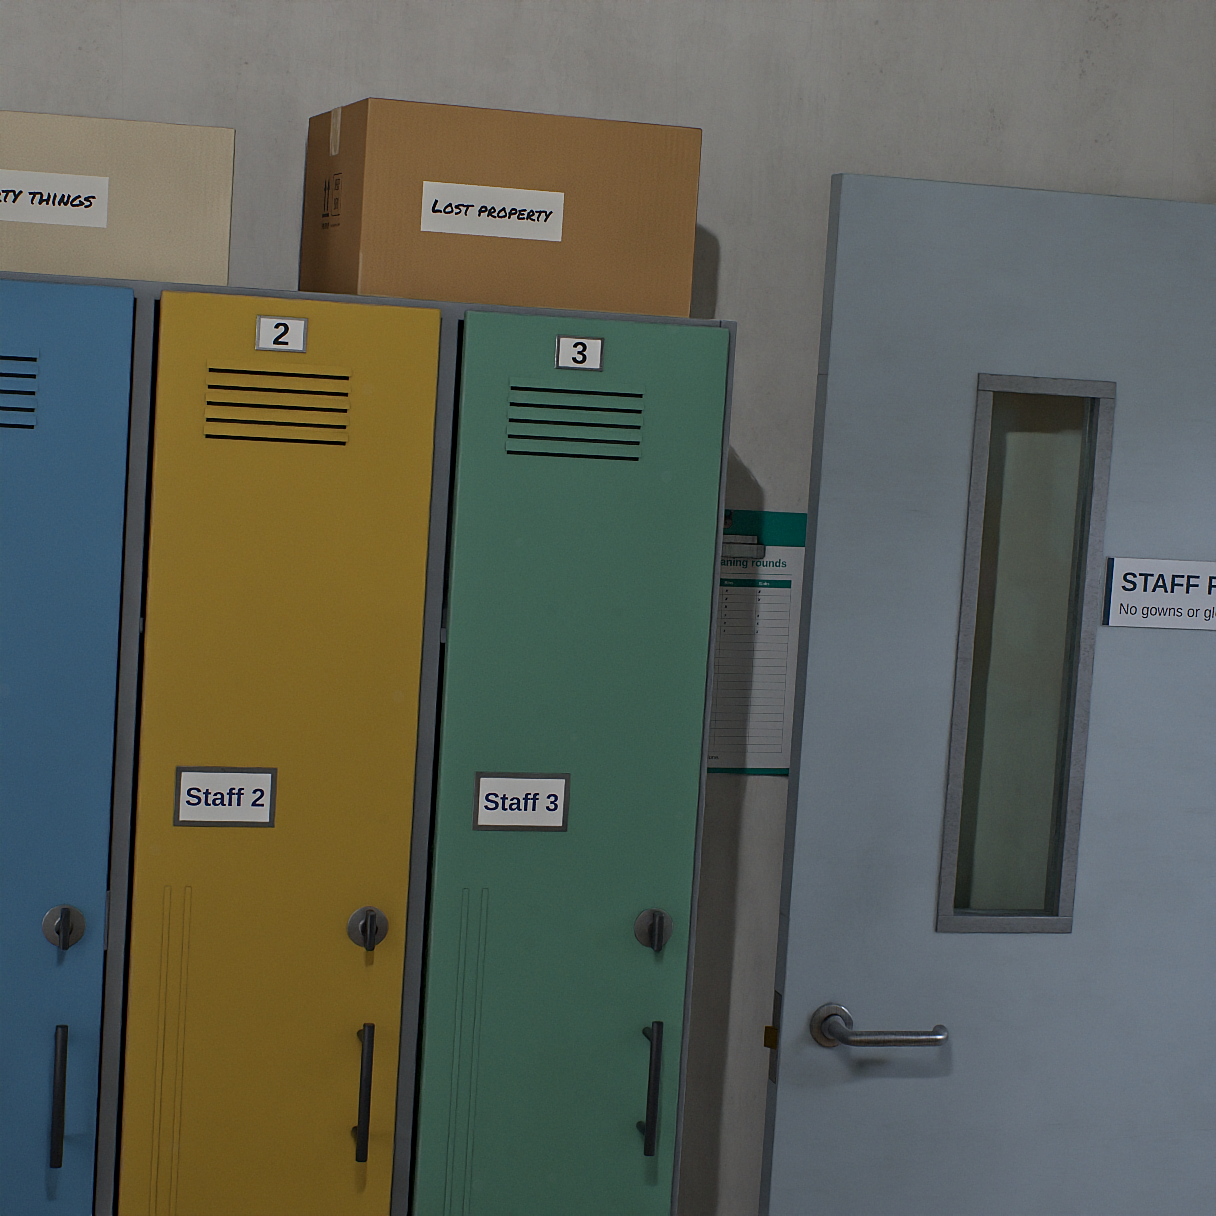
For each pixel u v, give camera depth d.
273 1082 2.617
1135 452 3.168
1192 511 3.195
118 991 2.585
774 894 3.252
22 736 2.515
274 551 2.559
